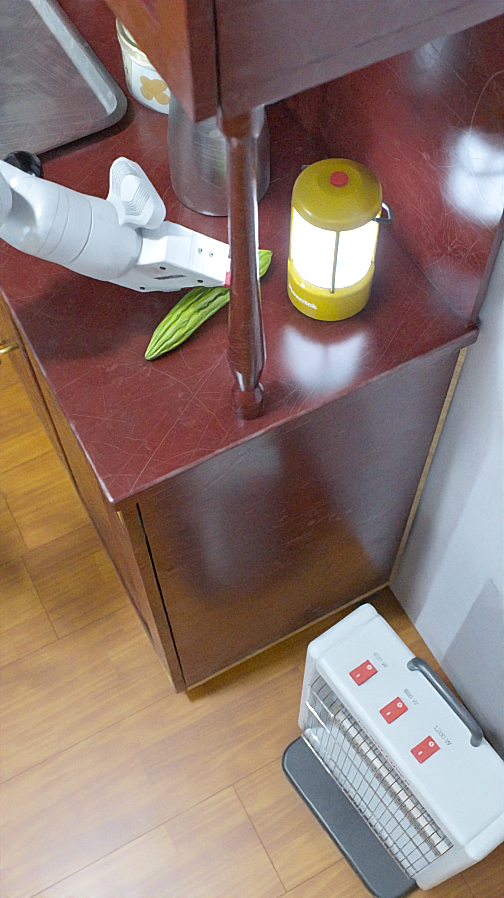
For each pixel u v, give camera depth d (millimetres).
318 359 1025
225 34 568
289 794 1622
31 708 1700
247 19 567
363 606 1266
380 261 1092
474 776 1154
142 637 1763
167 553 1129
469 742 1174
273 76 613
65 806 1617
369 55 641
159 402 1000
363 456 1189
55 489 1918
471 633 1514
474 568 1388
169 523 1067
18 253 1104
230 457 989
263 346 891
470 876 1555
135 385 1011
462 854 1138
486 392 1124
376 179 940
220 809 1611
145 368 1022
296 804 1614
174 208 1136
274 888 1550
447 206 971
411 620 1770
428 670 1177
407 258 1094
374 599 1794
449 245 1001
